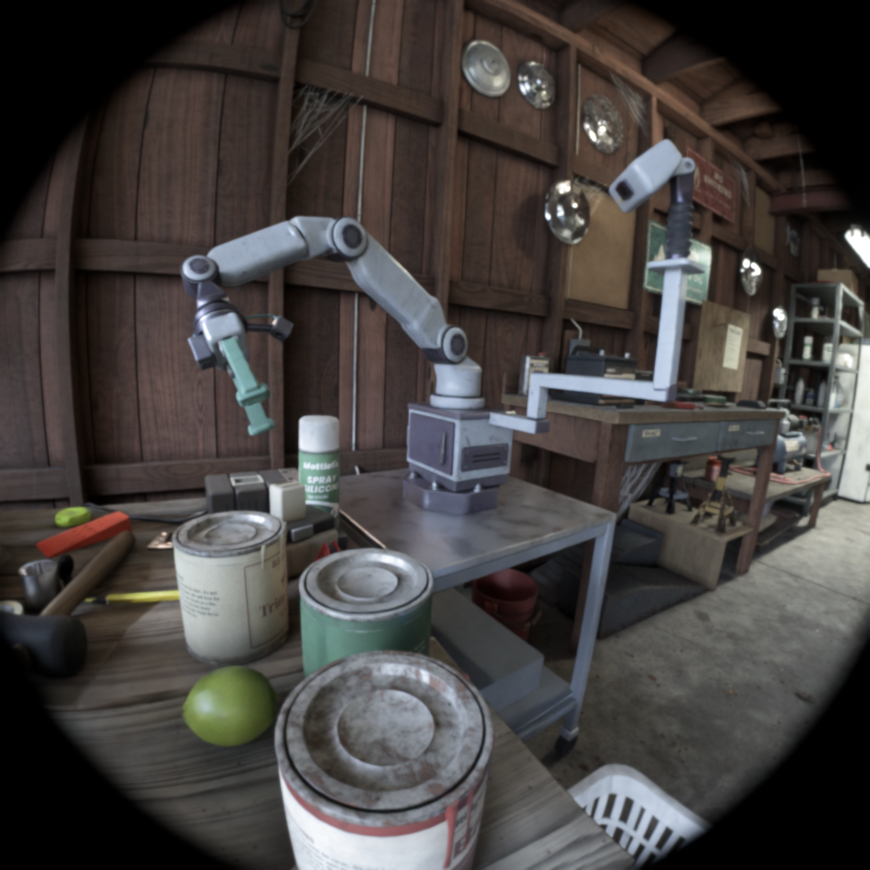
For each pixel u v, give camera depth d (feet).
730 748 3.320
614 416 4.214
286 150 3.999
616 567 5.976
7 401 3.438
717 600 5.993
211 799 0.809
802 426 8.843
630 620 5.328
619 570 5.895
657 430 4.568
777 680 4.168
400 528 2.555
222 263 1.819
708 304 7.899
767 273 9.636
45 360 3.563
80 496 3.686
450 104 4.713
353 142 4.565
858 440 10.929
